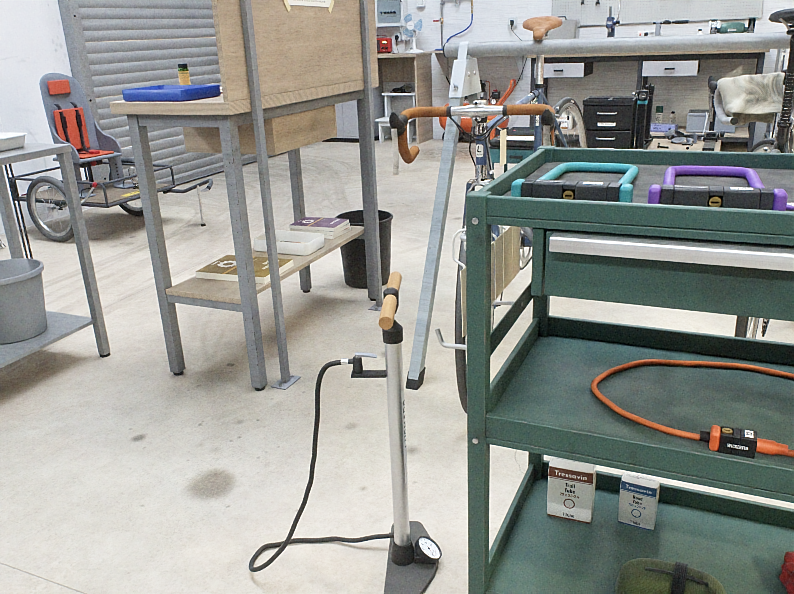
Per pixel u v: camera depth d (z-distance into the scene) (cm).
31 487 194.5
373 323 294.2
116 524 178.1
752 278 88.2
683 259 88.5
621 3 663.5
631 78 684.1
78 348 282.1
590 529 143.6
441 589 153.1
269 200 224.3
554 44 236.1
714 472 98.8
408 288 332.4
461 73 246.4
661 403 119.9
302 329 291.2
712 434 105.1
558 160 135.4
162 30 562.5
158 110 214.8
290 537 153.4
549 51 237.7
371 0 276.1
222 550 167.5
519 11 704.3
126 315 314.0
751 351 133.0
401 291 328.9
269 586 155.9
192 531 174.4
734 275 89.0
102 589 157.1
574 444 106.2
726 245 87.8
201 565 163.0
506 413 118.8
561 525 145.1
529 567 134.3
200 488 191.0
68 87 445.4
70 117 444.7
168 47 569.2
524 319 291.8
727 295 90.1
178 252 403.9
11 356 239.0
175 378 253.6
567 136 670.5
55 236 433.8
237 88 206.8
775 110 262.2
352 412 225.9
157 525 177.1
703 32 646.9
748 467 96.6
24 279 243.7
